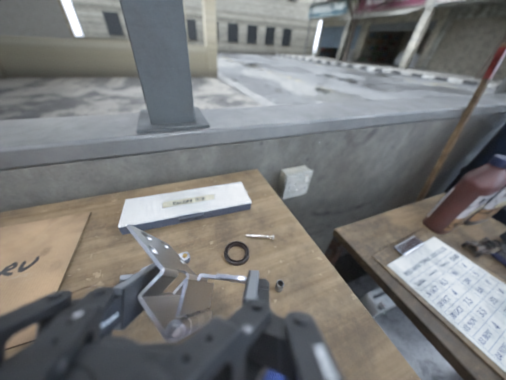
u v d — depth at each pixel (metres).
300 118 0.481
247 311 0.081
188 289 0.115
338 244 0.525
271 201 0.369
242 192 0.357
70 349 0.056
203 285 0.143
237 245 0.282
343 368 0.181
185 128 0.379
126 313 0.102
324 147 0.551
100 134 0.345
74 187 0.364
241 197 0.345
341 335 0.202
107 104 3.476
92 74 5.487
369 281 0.936
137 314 0.111
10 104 3.203
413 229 0.533
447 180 1.076
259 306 0.083
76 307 0.083
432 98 0.788
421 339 0.757
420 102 0.711
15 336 0.185
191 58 6.118
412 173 0.860
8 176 0.315
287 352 0.072
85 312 0.072
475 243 0.493
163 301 0.128
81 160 0.339
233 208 0.332
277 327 0.079
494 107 0.770
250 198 0.373
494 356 0.312
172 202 0.325
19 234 0.277
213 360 0.053
